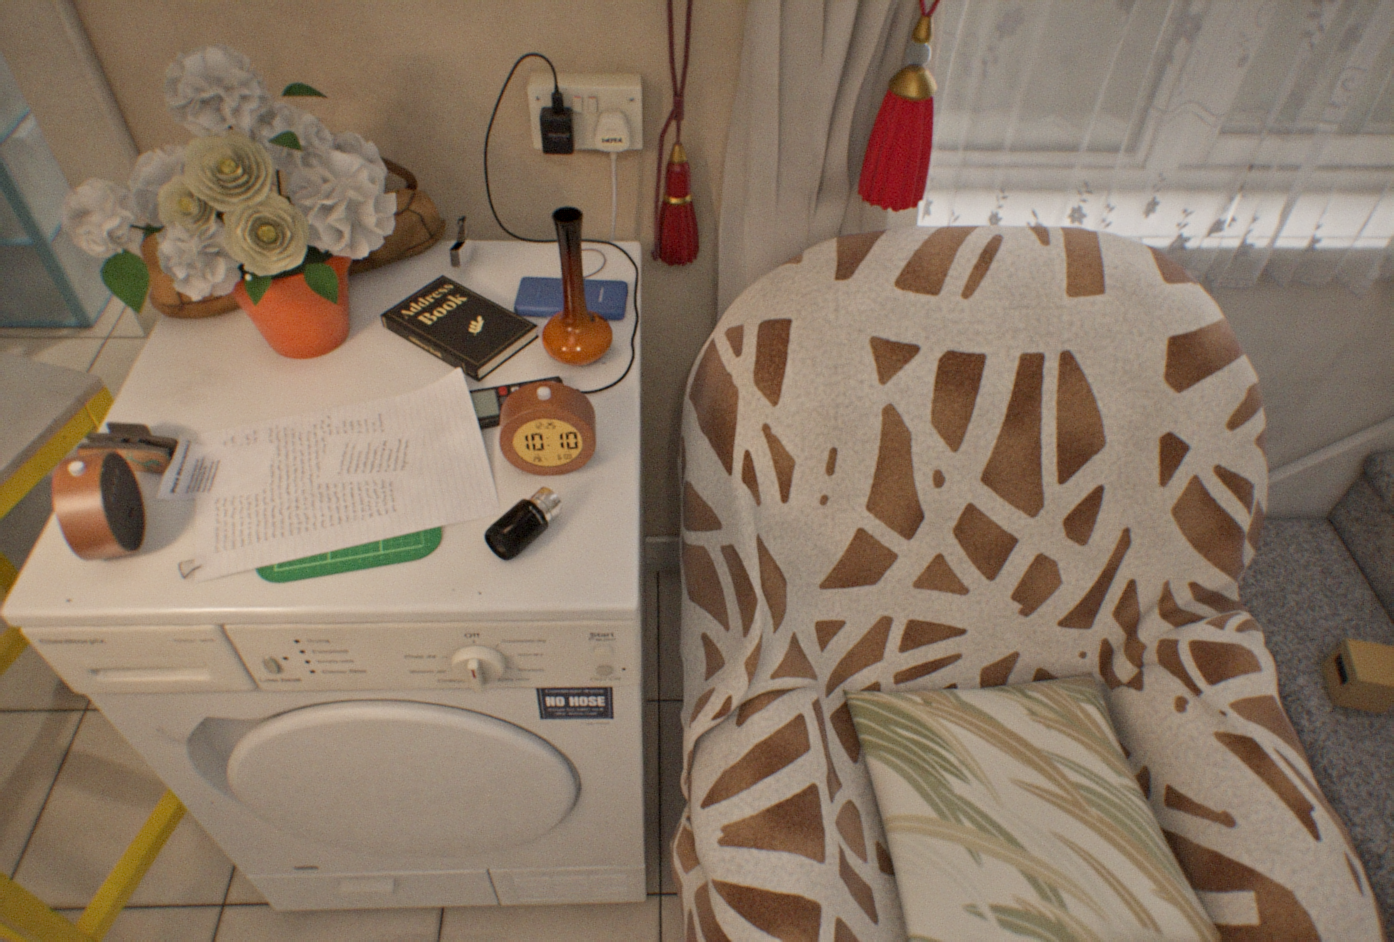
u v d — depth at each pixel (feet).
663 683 6.059
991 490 3.938
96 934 4.374
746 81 3.733
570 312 3.609
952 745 4.025
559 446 3.272
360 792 3.871
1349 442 5.895
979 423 3.809
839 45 3.502
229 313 3.914
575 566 3.107
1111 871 3.676
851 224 4.238
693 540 4.234
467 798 3.948
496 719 3.610
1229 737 3.844
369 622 3.026
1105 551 4.107
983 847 3.721
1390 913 4.670
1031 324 3.739
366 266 4.082
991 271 3.760
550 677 3.316
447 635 3.102
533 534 3.097
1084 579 4.167
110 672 3.250
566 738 3.731
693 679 4.131
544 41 3.977
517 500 3.288
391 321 3.814
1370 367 5.508
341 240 3.378
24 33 3.822
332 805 3.954
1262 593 5.896
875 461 3.856
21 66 3.917
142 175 3.215
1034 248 3.822
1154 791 4.052
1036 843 3.742
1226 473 3.976
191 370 3.678
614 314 3.924
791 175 4.005
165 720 3.521
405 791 3.876
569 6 3.878
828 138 3.836
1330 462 5.976
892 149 3.652
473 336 3.767
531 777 3.844
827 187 4.077
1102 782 3.939
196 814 4.123
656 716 5.903
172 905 5.080
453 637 3.112
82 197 2.973
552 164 4.388
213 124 3.083
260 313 3.509
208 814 4.127
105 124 4.109
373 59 4.007
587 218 4.602
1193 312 3.832
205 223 3.199
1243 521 4.068
